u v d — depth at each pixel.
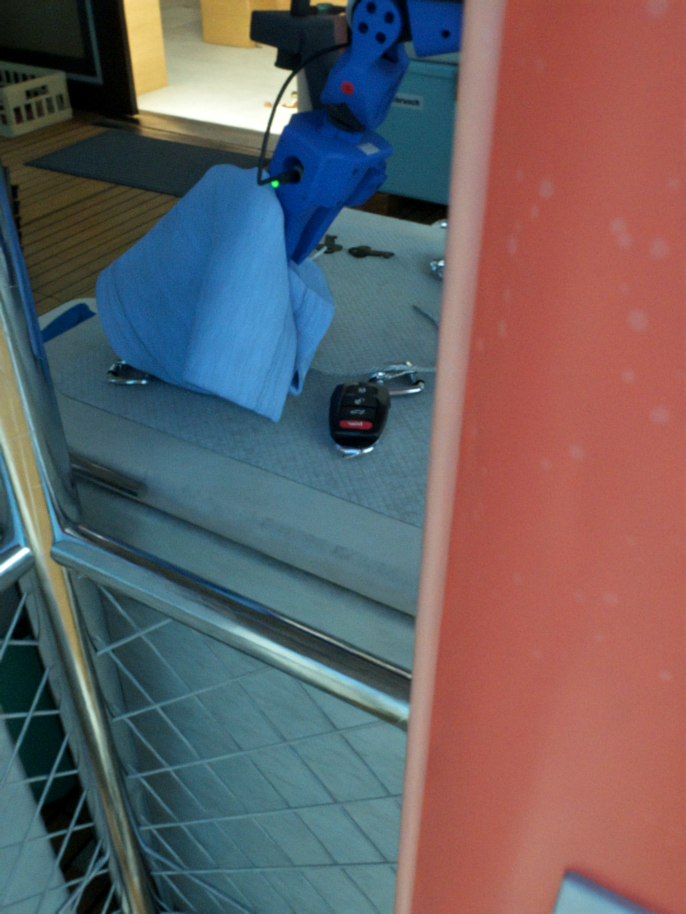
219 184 0.491
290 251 0.516
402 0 0.422
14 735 0.908
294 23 0.481
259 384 0.485
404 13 0.425
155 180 2.745
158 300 0.546
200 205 0.509
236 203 0.473
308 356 0.559
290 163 0.477
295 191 0.474
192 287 0.537
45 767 0.961
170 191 2.666
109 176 2.774
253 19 0.494
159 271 0.540
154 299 0.546
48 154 2.957
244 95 3.613
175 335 0.551
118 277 0.560
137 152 2.974
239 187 0.478
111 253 2.298
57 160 2.903
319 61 0.491
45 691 0.905
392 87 0.468
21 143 3.072
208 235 0.513
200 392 0.572
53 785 0.986
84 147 3.018
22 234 2.183
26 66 3.296
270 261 0.474
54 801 1.017
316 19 0.502
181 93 3.637
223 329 0.472
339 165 0.466
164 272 0.538
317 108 0.501
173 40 4.505
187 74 3.907
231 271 0.471
